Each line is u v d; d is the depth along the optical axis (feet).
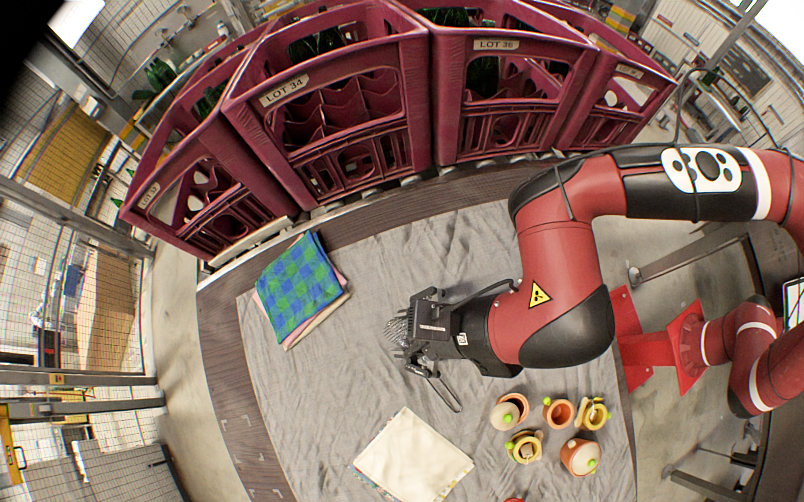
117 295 3.031
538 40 0.696
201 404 3.512
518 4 0.793
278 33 0.736
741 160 0.278
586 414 1.460
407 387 1.588
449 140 1.467
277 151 1.023
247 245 1.634
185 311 3.741
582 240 0.739
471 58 0.822
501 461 1.531
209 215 1.171
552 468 1.503
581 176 0.680
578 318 0.725
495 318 0.944
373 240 1.703
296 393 1.570
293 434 1.532
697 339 1.686
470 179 1.775
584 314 0.720
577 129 1.501
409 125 1.239
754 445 3.287
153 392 3.460
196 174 4.228
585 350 0.745
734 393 0.849
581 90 1.096
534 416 1.563
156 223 0.834
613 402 1.581
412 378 1.595
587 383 1.596
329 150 1.230
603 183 0.651
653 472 3.430
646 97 4.939
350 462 1.518
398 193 1.764
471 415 1.570
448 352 1.174
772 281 0.832
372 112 1.349
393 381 1.591
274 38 0.762
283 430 1.533
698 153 0.390
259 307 1.639
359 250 1.693
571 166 0.696
